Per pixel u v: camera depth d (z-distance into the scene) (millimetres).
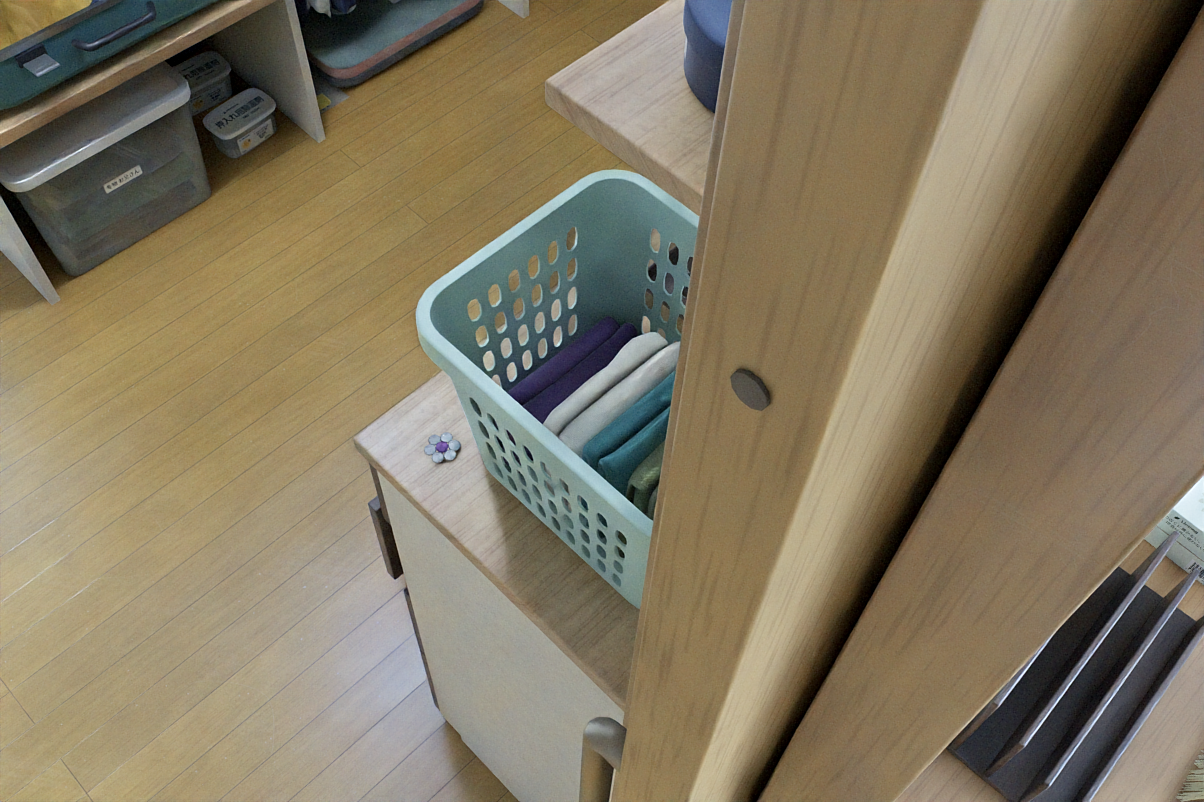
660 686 396
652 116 634
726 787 539
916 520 364
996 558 345
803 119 176
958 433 363
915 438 308
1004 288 267
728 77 303
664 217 1034
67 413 2158
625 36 669
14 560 1994
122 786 1794
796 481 244
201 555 2010
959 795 983
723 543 289
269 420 2163
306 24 2465
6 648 1908
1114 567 310
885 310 200
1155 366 257
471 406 1012
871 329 201
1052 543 321
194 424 2154
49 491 2069
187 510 2056
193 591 1973
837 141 174
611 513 868
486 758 1755
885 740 479
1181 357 251
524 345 1104
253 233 2411
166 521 2043
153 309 2296
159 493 2073
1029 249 260
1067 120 210
